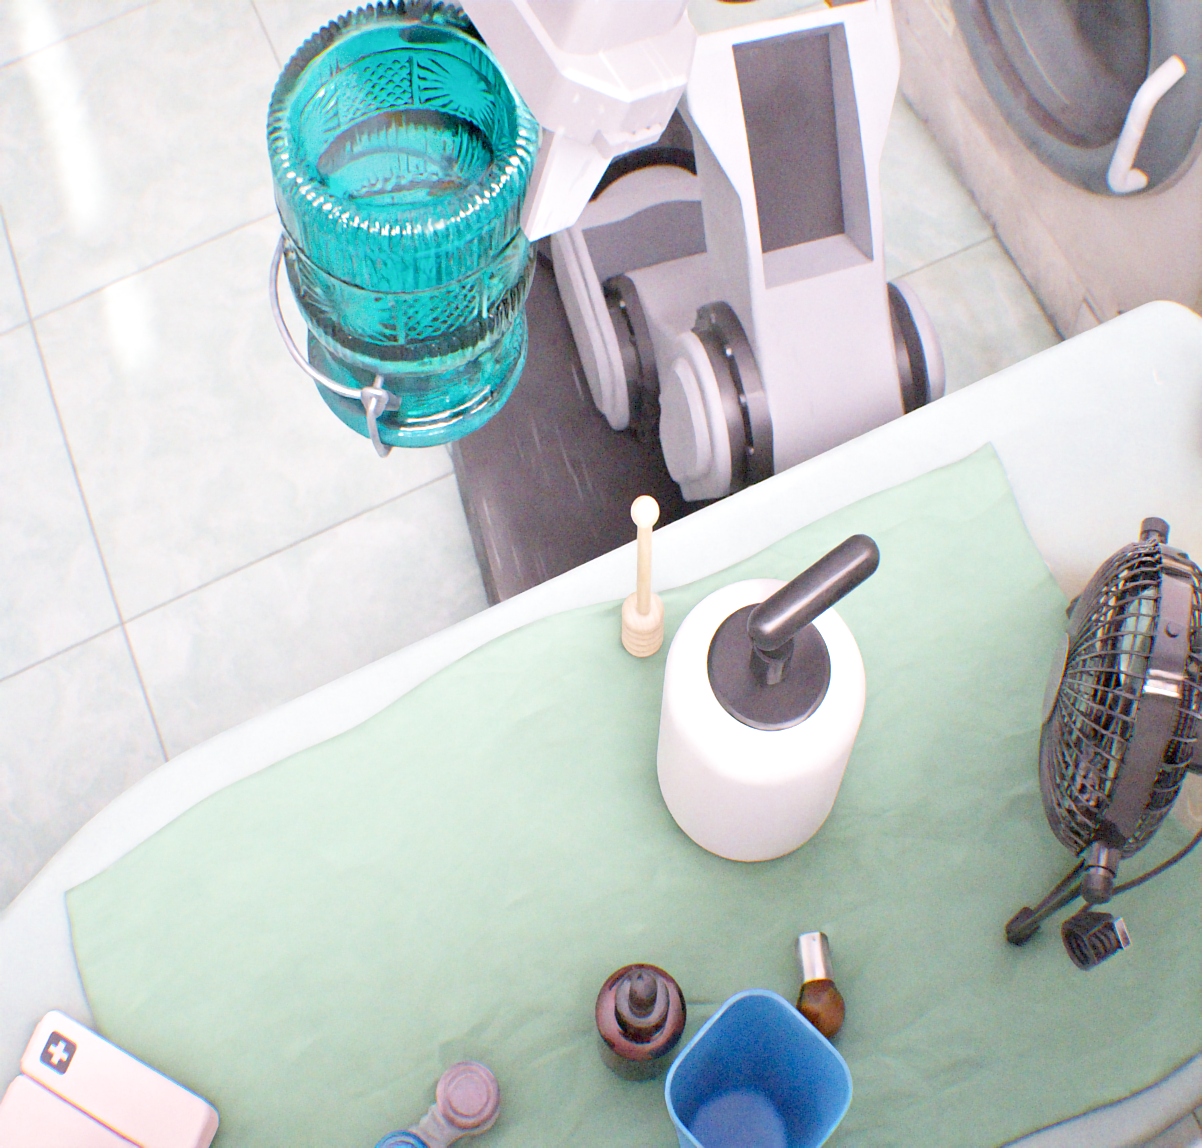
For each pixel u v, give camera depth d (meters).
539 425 1.723
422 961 0.779
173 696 1.774
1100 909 0.793
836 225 1.247
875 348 1.227
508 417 1.727
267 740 0.825
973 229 2.059
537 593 0.863
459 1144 0.742
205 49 2.172
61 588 1.826
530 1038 0.764
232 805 0.808
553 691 0.839
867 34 1.150
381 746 0.824
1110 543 0.881
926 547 0.876
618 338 1.570
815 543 0.876
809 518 0.884
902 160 2.104
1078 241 1.858
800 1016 0.669
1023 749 0.828
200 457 1.900
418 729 0.828
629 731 0.830
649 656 0.847
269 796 0.811
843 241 1.240
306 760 0.818
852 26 1.146
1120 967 0.780
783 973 0.779
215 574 1.837
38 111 2.126
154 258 2.021
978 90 1.945
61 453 1.900
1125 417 0.915
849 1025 0.768
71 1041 0.734
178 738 1.753
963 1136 0.745
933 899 0.795
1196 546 0.881
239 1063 0.754
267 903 0.789
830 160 1.223
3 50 2.176
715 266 1.272
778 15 2.209
